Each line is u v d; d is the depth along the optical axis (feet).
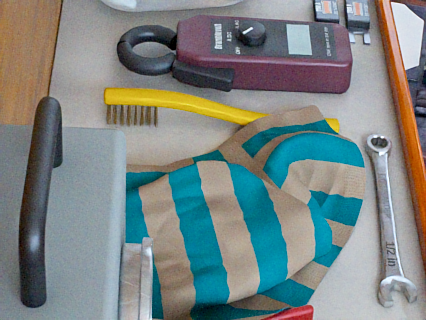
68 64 3.636
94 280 1.896
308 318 2.887
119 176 2.084
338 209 3.226
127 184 3.168
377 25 3.877
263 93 3.584
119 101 3.387
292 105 3.551
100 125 3.437
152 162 3.334
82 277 1.899
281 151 3.224
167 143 3.396
